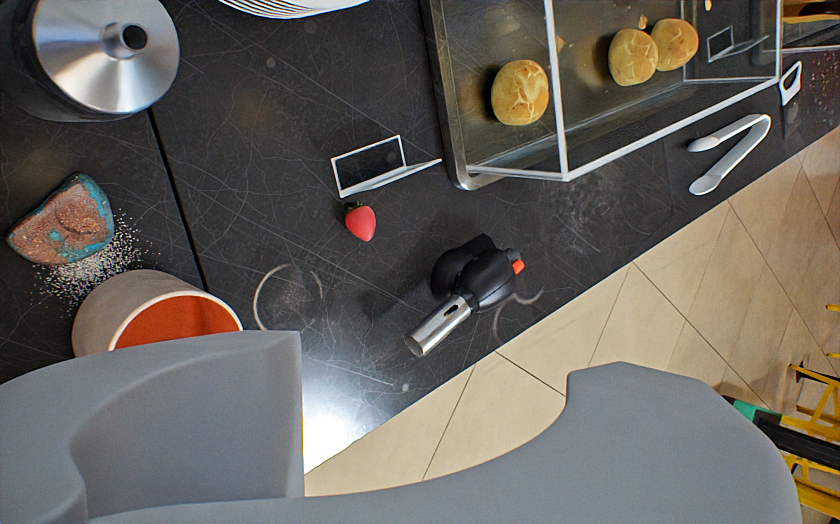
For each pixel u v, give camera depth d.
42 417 0.068
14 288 0.380
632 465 0.061
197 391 0.091
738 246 3.208
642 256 2.616
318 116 0.495
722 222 3.048
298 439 0.132
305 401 0.529
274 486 0.112
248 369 0.102
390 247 0.562
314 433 0.540
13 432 0.064
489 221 0.640
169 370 0.085
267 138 0.470
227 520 0.051
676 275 2.831
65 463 0.059
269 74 0.464
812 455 2.914
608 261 0.792
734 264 3.210
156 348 0.100
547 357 2.295
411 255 0.580
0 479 0.056
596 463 0.061
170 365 0.086
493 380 2.118
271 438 0.109
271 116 0.470
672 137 0.846
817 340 4.255
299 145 0.488
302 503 0.053
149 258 0.428
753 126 0.996
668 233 0.879
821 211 3.917
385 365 0.580
